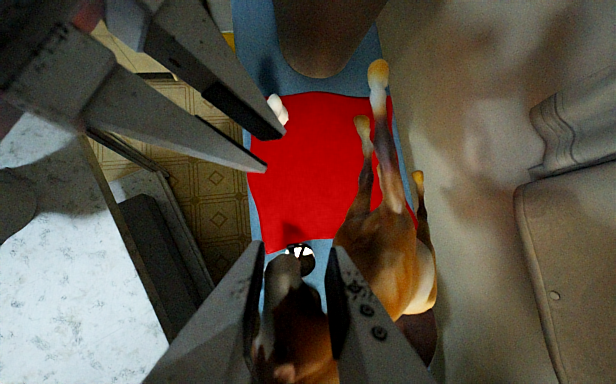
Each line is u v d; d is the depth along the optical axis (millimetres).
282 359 73
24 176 571
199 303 1030
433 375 644
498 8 383
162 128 74
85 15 66
